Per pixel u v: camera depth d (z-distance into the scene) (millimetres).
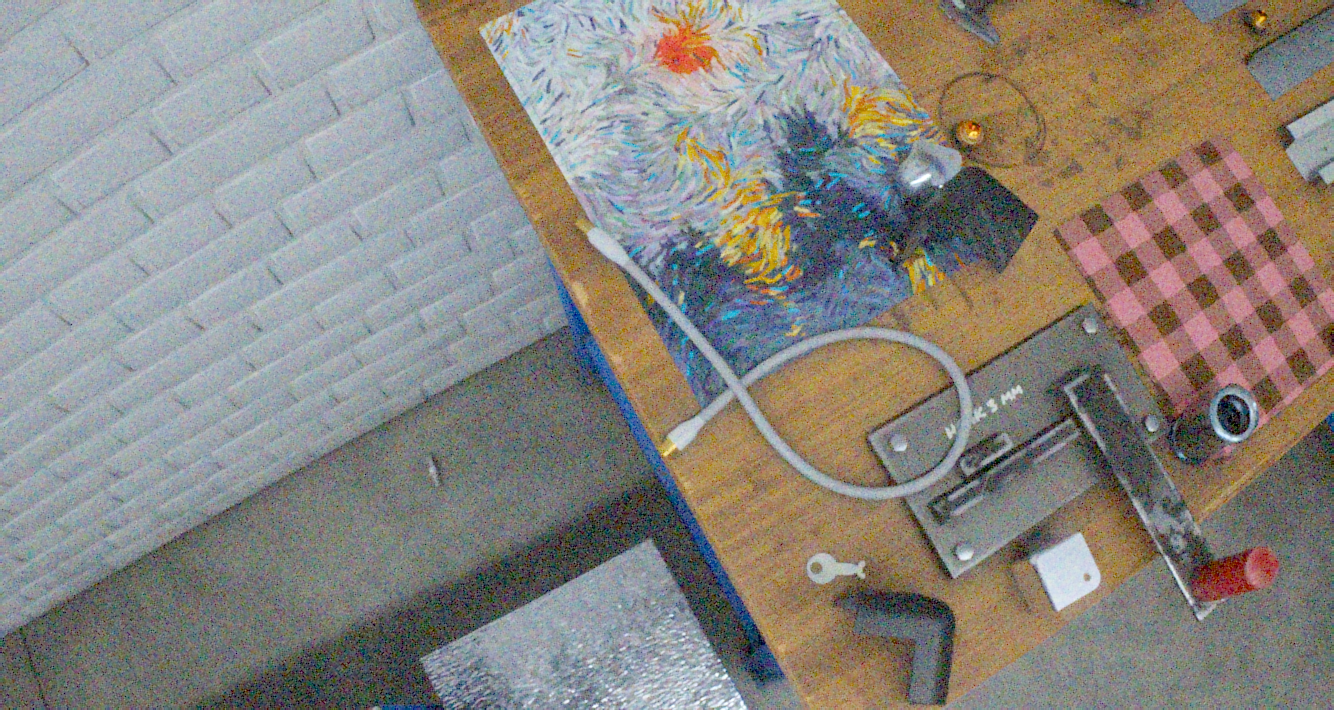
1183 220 688
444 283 1296
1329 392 642
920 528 618
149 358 1054
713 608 1490
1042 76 732
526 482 1560
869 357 661
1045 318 667
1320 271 674
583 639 1054
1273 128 717
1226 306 665
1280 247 679
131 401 1110
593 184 707
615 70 738
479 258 1286
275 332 1171
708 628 1480
